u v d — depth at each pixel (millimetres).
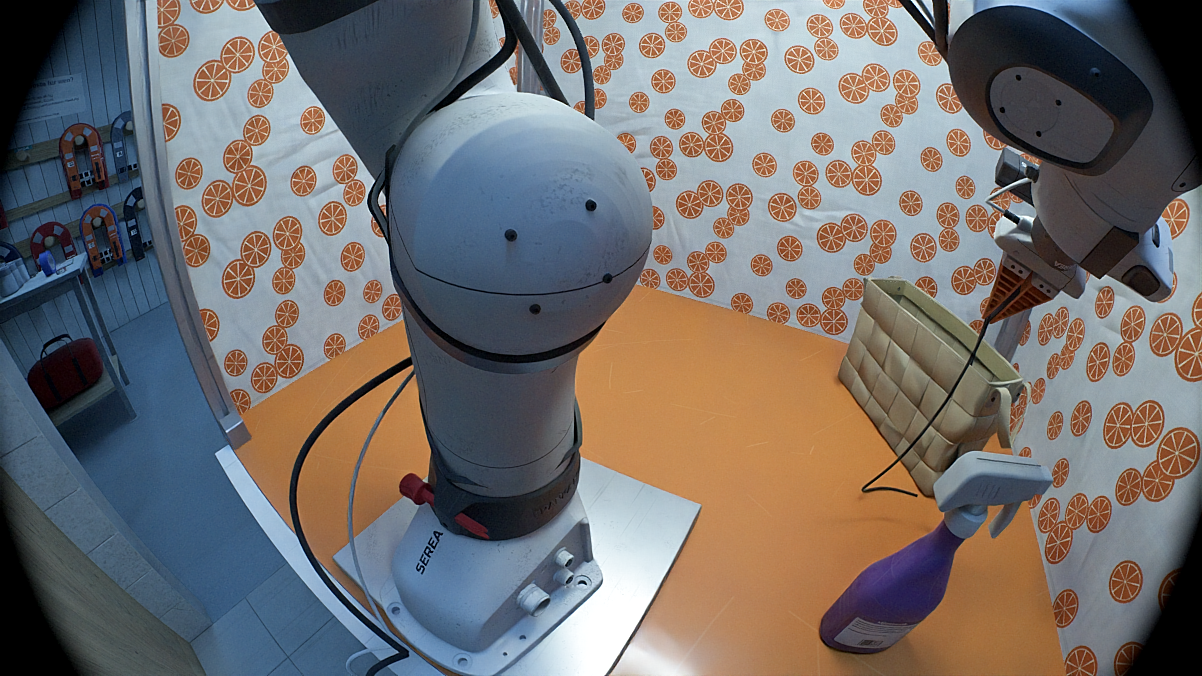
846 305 802
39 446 332
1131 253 121
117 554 479
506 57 183
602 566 388
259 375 559
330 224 620
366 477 477
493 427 254
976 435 404
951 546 221
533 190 130
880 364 587
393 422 571
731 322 883
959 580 338
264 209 500
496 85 224
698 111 786
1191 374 159
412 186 141
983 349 457
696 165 839
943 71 507
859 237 735
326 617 881
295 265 580
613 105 862
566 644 312
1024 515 395
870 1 516
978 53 121
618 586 368
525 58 869
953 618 298
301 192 550
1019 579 310
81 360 1070
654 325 855
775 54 660
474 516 288
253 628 765
